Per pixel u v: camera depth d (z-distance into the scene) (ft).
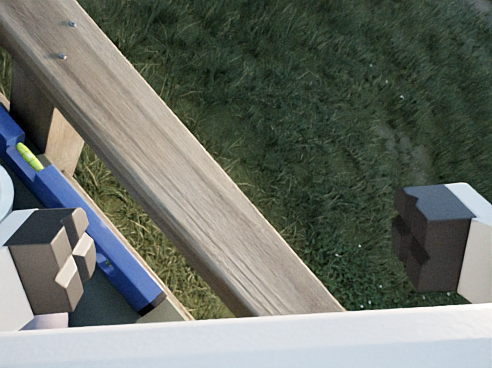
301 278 1.422
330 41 11.270
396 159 10.533
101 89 1.373
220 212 1.382
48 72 1.305
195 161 1.428
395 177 10.092
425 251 0.275
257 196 7.544
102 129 1.305
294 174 8.268
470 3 19.517
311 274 1.452
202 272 1.329
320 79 10.193
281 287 1.365
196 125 7.524
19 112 1.640
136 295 1.522
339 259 7.754
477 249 0.257
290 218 7.696
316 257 7.321
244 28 9.594
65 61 1.353
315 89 10.017
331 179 8.620
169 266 5.961
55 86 1.305
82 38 1.431
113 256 1.494
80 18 1.467
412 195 0.287
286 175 8.003
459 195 0.282
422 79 12.740
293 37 10.387
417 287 0.280
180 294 5.851
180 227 1.286
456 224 0.258
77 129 1.355
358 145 9.789
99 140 1.304
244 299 1.279
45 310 0.282
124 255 1.516
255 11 10.212
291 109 9.195
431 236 0.262
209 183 1.415
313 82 10.158
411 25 13.991
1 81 5.977
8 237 0.267
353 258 8.003
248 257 1.355
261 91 8.816
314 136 9.191
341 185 8.815
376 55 12.412
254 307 1.282
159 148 1.379
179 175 1.369
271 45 9.627
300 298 1.382
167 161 1.371
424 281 0.278
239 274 1.310
